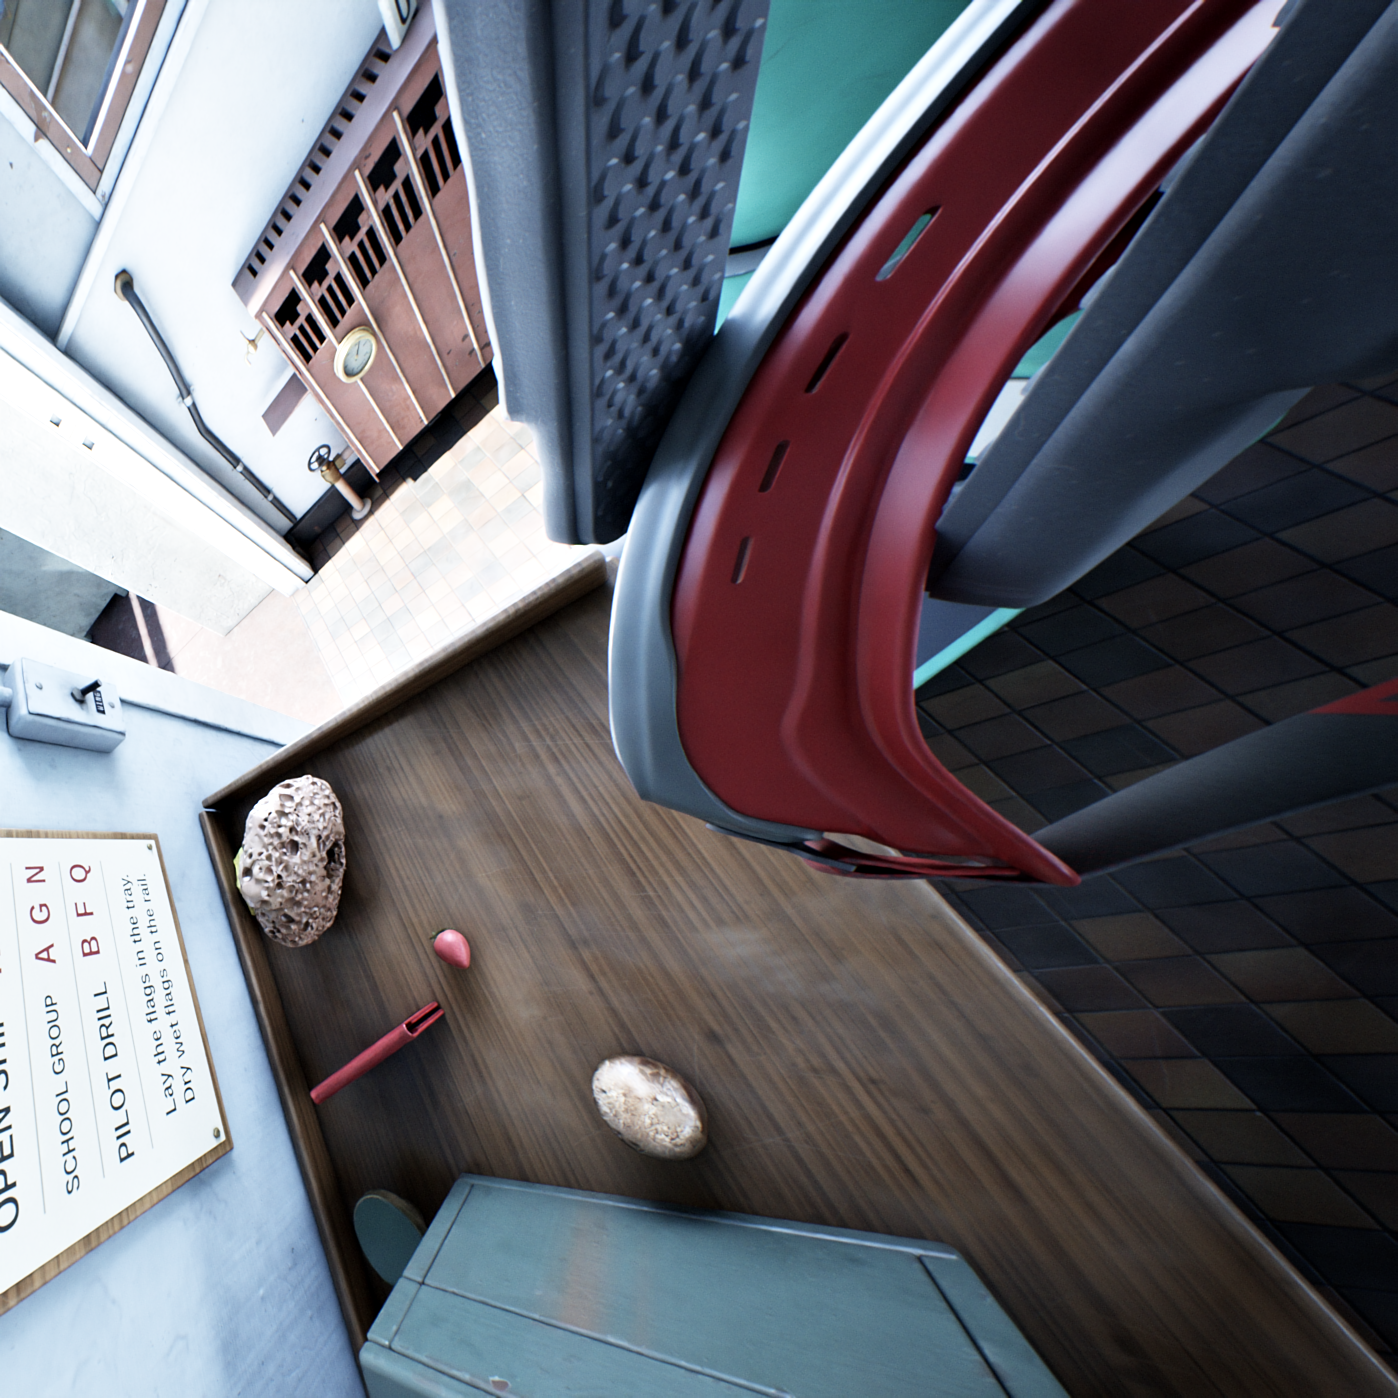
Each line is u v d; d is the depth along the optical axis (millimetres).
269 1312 308
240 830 500
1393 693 56
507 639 320
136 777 474
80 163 745
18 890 321
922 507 55
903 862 74
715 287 65
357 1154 373
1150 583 571
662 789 79
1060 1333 170
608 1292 201
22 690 380
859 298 58
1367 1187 470
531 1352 184
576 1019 279
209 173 786
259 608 1713
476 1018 318
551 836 296
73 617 2507
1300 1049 495
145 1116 305
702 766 74
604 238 55
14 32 1769
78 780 420
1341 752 55
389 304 903
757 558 66
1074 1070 172
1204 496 553
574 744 291
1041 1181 174
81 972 323
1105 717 584
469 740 337
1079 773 593
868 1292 175
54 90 1887
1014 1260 177
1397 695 56
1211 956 529
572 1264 220
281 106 741
